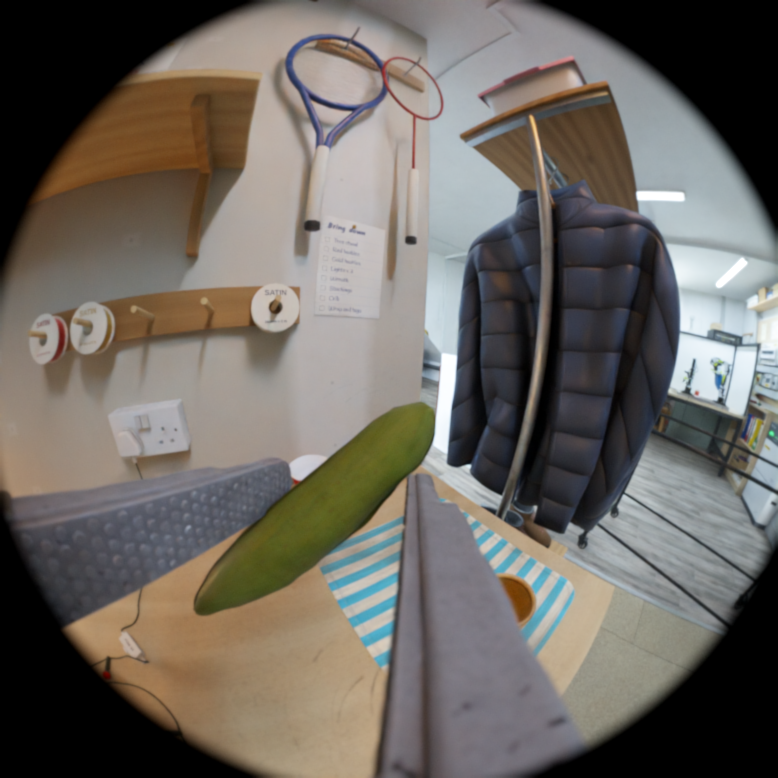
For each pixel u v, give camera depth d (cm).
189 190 21.9
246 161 25.5
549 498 40.2
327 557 30.4
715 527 49.8
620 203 41.4
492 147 39.4
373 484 9.6
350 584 26.1
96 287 16.7
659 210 78.3
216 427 36.4
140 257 20.9
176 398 30.9
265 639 15.7
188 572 20.7
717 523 51.1
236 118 13.6
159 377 28.3
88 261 14.0
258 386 40.0
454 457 63.5
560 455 38.5
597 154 27.1
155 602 13.3
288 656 14.3
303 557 7.7
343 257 42.8
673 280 17.5
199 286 29.2
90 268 14.7
